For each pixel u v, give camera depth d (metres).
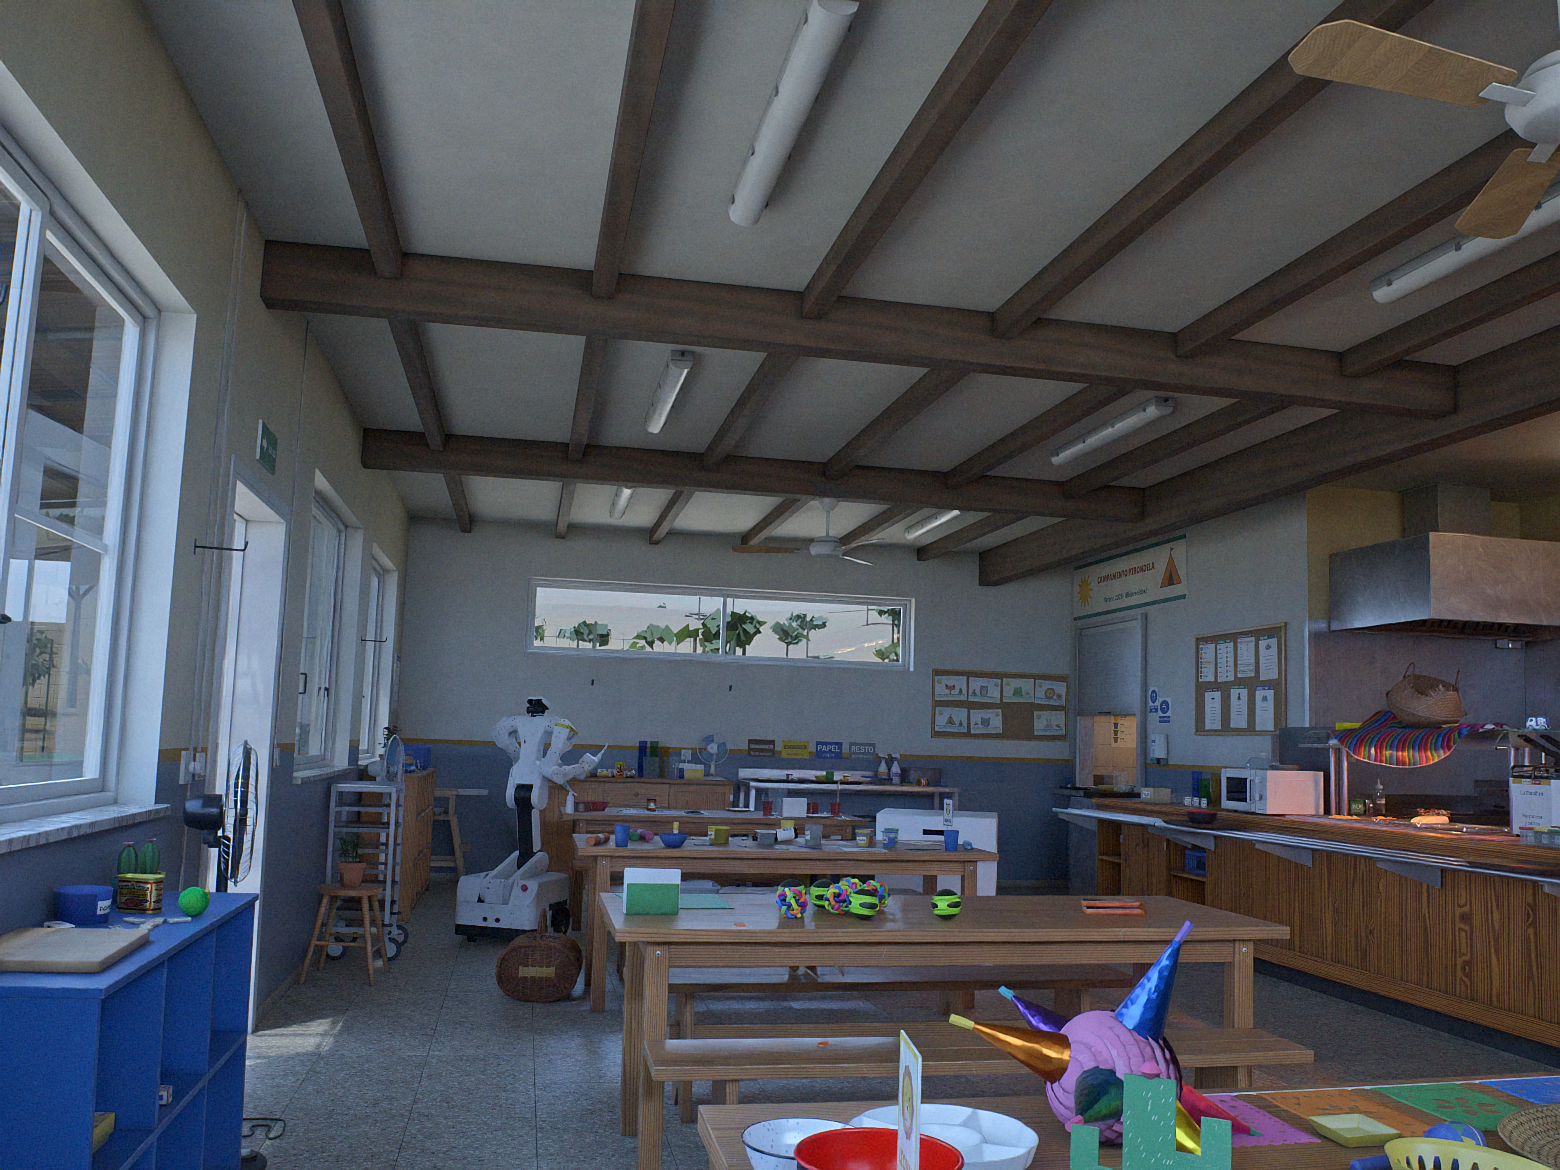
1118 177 3.784
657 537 10.349
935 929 3.449
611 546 10.654
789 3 2.937
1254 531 8.535
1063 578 11.452
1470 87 2.150
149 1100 2.379
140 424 3.559
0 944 2.223
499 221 4.274
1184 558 9.428
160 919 2.683
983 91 3.104
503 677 10.365
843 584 11.028
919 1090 1.070
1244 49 3.049
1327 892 6.409
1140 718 9.904
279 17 3.041
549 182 3.957
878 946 3.472
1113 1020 1.607
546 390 6.396
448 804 10.175
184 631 3.731
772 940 3.356
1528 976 5.055
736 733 10.707
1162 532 8.232
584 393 6.030
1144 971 4.233
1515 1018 5.092
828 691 10.905
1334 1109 1.761
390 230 4.186
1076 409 6.092
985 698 11.169
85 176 2.720
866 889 3.598
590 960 6.147
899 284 4.754
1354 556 7.688
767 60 3.195
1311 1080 4.707
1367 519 8.041
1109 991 6.408
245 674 5.033
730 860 5.758
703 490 7.758
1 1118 1.964
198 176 3.575
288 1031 4.968
